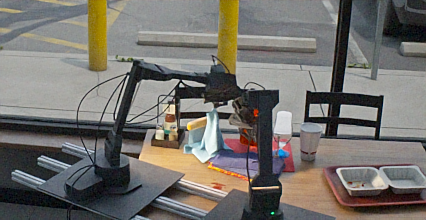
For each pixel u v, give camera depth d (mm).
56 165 2342
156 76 2088
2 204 3497
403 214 2037
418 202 2067
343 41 2976
